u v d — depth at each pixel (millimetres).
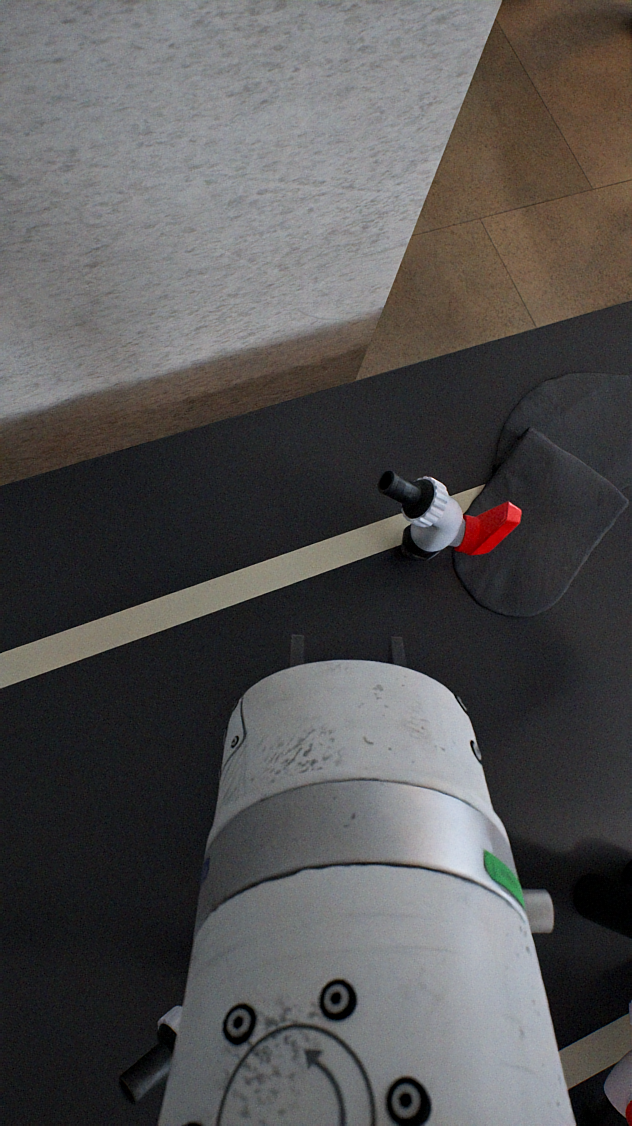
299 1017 119
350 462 514
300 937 130
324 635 479
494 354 554
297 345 565
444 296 1480
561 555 514
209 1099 117
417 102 369
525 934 147
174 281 431
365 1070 110
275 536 493
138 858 429
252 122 340
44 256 370
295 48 311
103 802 435
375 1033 115
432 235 1516
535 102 1654
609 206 1602
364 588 491
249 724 198
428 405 534
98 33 271
